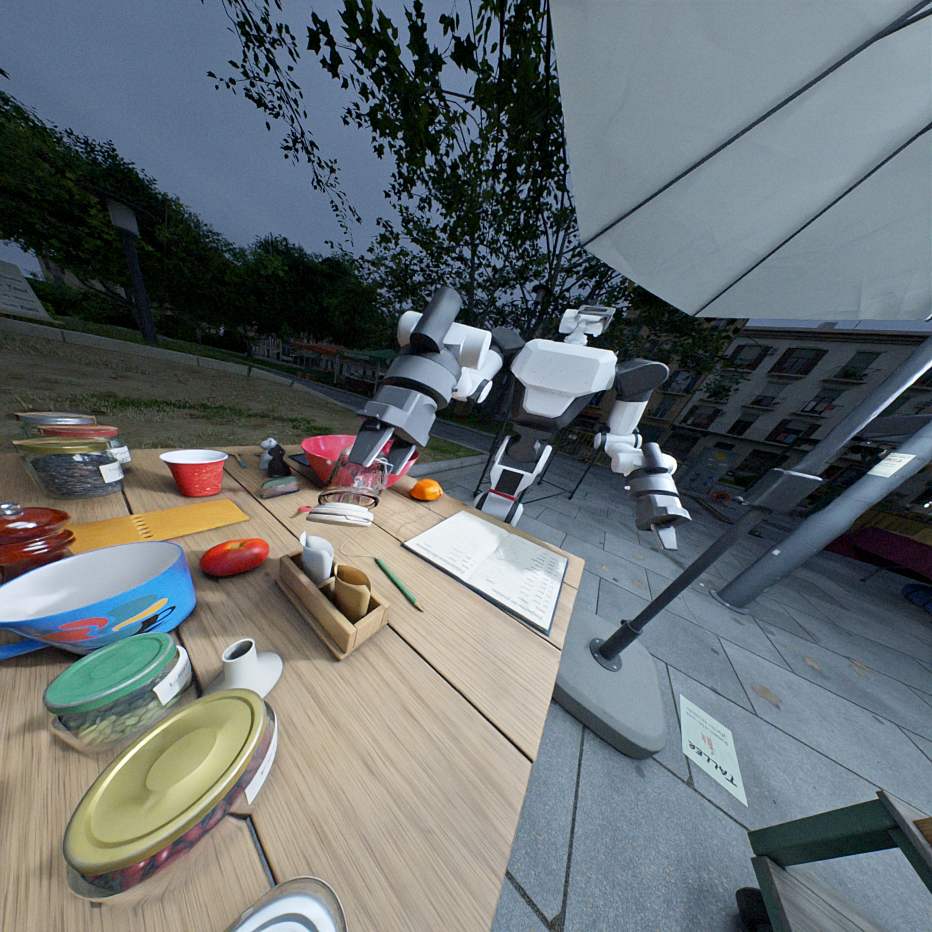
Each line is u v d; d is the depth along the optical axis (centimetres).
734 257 91.5
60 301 2620.7
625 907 44.2
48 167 959.4
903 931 48.4
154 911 12.1
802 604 164.9
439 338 25.4
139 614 20.0
